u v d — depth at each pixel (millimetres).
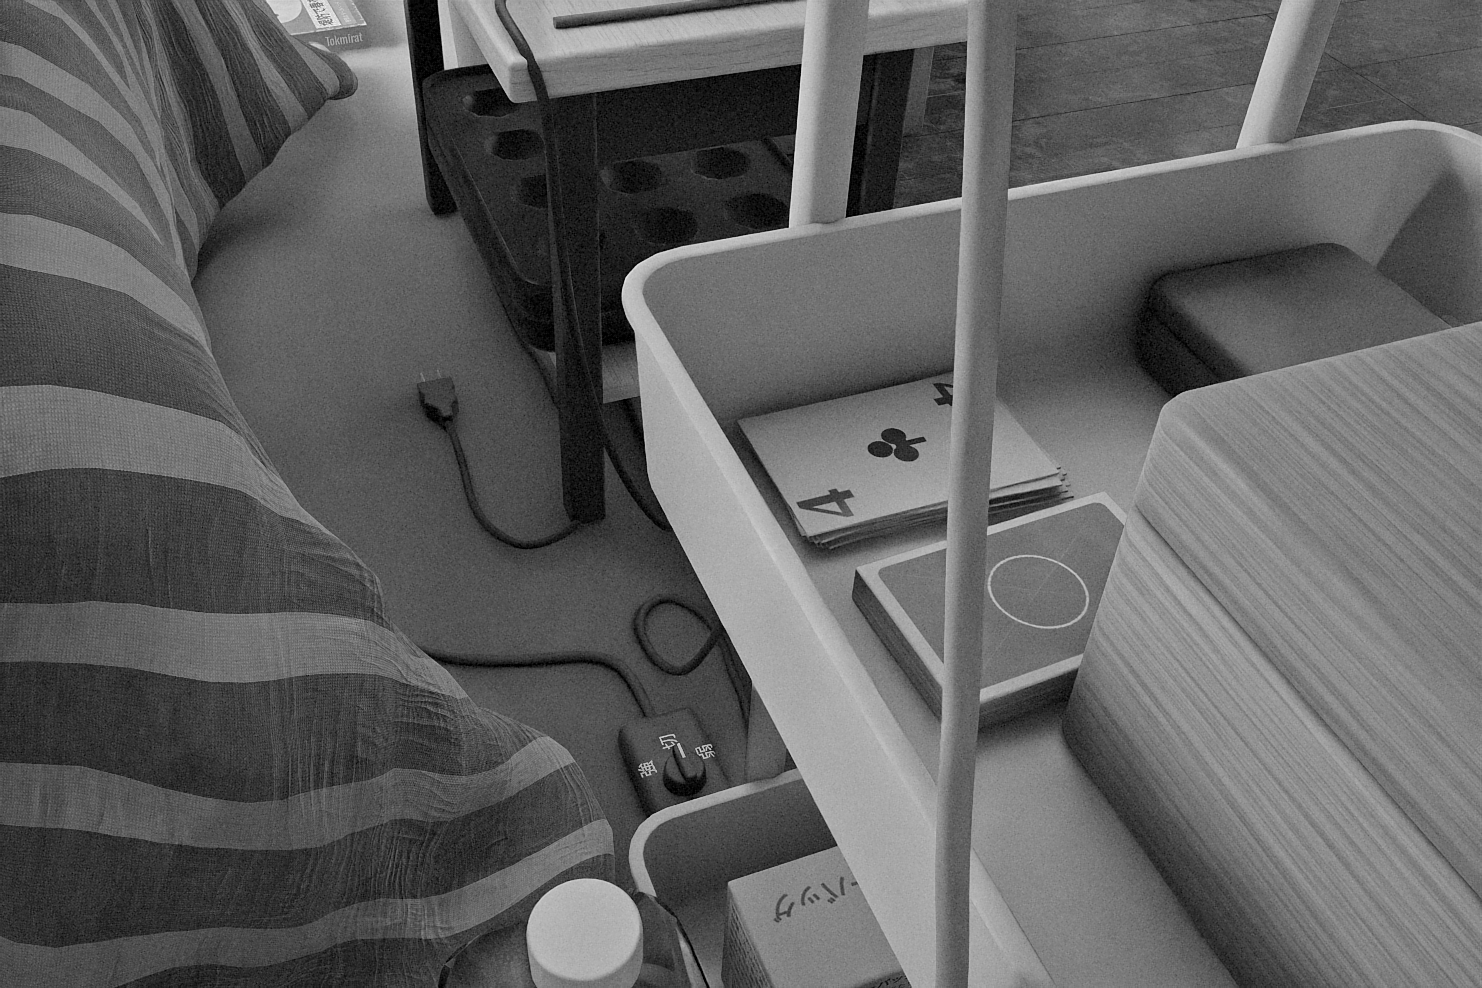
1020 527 421
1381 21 1691
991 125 172
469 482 986
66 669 497
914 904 303
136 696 507
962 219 181
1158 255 494
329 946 619
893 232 444
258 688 537
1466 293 513
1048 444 472
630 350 954
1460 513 279
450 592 916
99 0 750
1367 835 271
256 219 1243
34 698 502
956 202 449
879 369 477
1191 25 1659
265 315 1136
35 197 508
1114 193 469
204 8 1117
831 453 450
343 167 1317
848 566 425
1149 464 311
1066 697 388
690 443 382
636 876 590
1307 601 272
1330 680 271
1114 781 356
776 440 453
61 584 483
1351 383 310
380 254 1210
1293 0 460
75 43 638
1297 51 467
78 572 485
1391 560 268
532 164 1033
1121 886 345
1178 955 332
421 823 656
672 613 910
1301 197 504
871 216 441
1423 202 519
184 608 512
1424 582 264
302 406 1052
